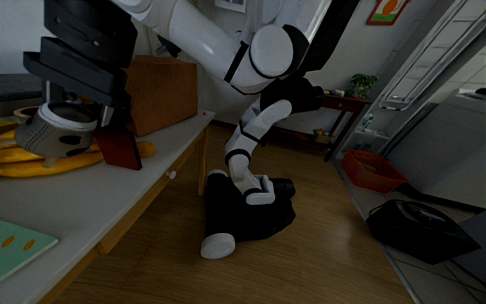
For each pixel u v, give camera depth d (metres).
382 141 2.035
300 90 0.681
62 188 0.425
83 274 0.883
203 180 1.224
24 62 0.293
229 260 0.994
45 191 0.415
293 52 0.292
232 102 2.207
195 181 1.449
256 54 0.263
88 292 0.838
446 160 1.595
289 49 0.278
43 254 0.323
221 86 2.117
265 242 1.115
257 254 1.047
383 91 1.713
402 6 1.538
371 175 1.668
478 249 1.215
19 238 0.331
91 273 0.887
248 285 0.921
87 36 0.262
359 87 1.728
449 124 1.650
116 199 0.416
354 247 1.219
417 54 1.588
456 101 1.662
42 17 1.036
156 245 1.002
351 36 1.669
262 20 0.498
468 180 1.578
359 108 1.696
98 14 0.254
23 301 0.282
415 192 1.749
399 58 1.653
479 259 1.221
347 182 1.822
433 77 1.656
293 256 1.080
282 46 0.275
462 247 1.122
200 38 0.270
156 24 0.256
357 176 1.854
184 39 0.273
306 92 0.691
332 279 1.028
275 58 0.272
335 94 1.744
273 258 1.047
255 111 0.845
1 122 0.508
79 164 0.465
